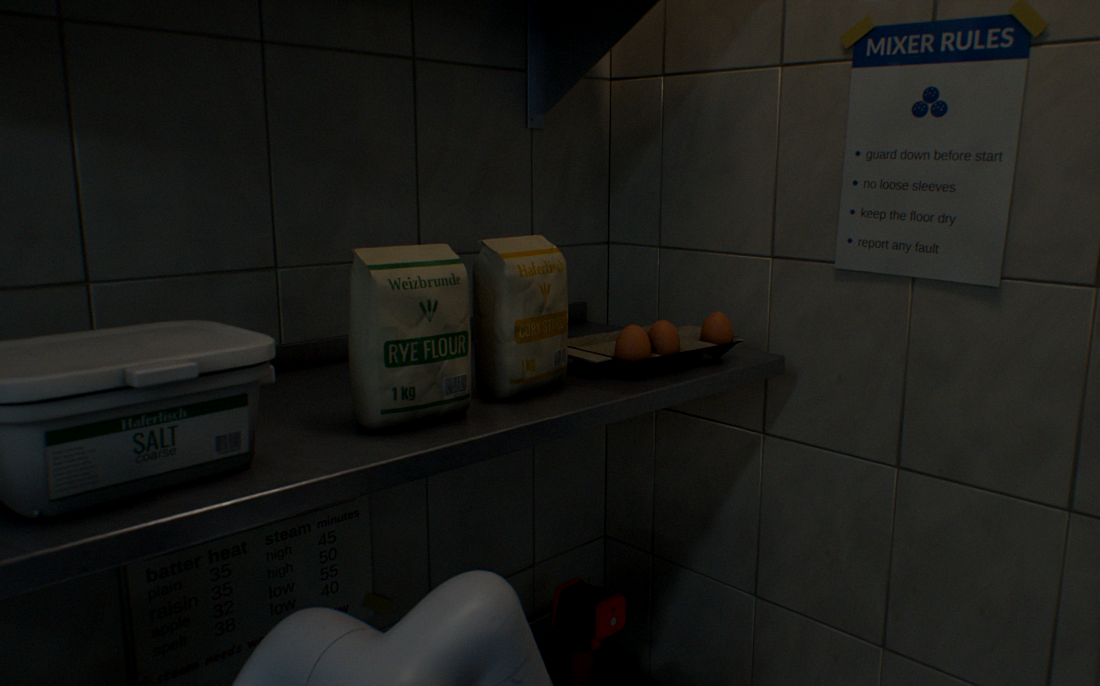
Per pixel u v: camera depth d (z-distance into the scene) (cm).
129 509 61.9
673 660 145.8
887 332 111.4
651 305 138.5
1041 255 97.5
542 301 91.7
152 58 90.3
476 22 118.3
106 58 87.3
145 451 63.2
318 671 62.9
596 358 101.4
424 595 126.2
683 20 126.8
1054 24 93.5
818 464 121.2
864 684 120.9
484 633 64.8
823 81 112.9
